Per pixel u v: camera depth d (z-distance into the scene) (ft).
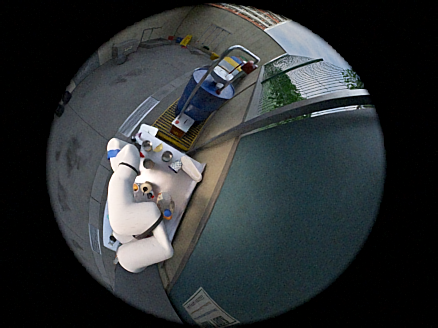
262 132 1.573
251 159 1.487
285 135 1.131
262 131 1.585
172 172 2.273
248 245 0.770
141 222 0.468
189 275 0.883
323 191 0.484
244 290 0.325
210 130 4.593
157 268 1.469
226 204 1.402
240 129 1.748
